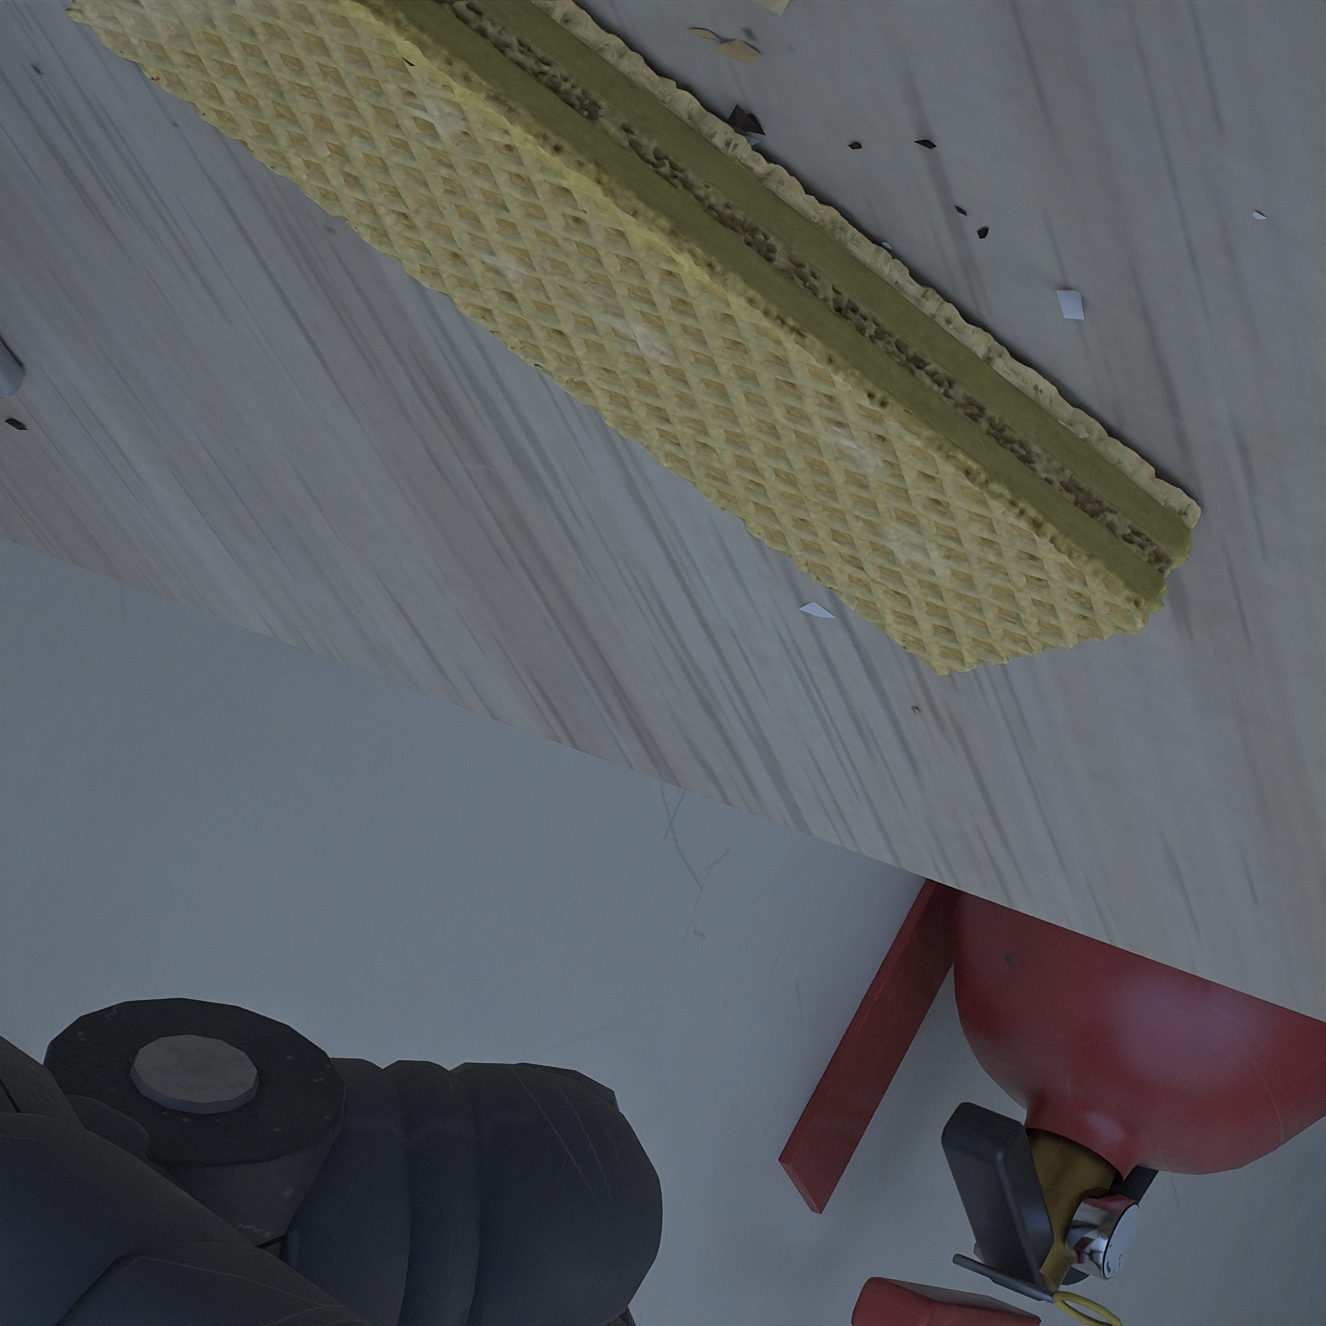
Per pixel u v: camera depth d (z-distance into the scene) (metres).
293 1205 0.153
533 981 0.991
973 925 1.187
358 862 0.888
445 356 0.364
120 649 0.771
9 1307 0.106
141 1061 0.155
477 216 0.300
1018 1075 1.183
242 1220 0.151
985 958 1.176
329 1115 0.155
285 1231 0.153
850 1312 1.294
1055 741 0.372
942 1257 1.365
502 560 0.408
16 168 0.377
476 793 0.930
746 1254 1.189
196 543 0.459
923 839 0.419
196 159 0.352
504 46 0.282
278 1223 0.153
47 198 0.381
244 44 0.293
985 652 0.327
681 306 0.296
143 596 0.772
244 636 0.812
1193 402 0.293
